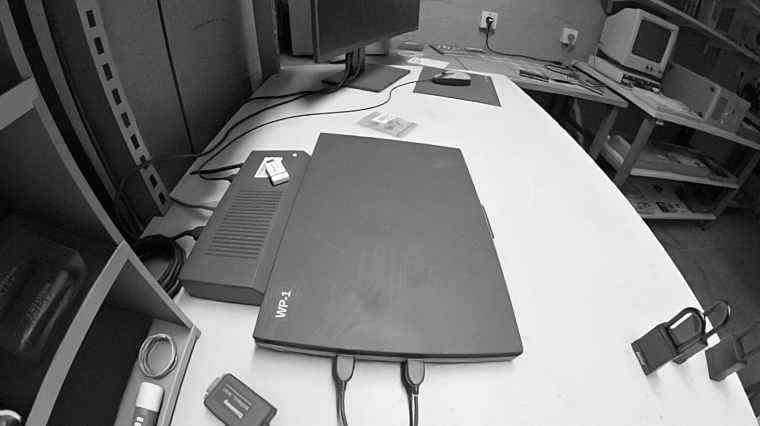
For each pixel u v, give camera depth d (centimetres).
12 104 7.4
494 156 51.9
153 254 31.8
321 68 91.8
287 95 70.9
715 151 167.5
